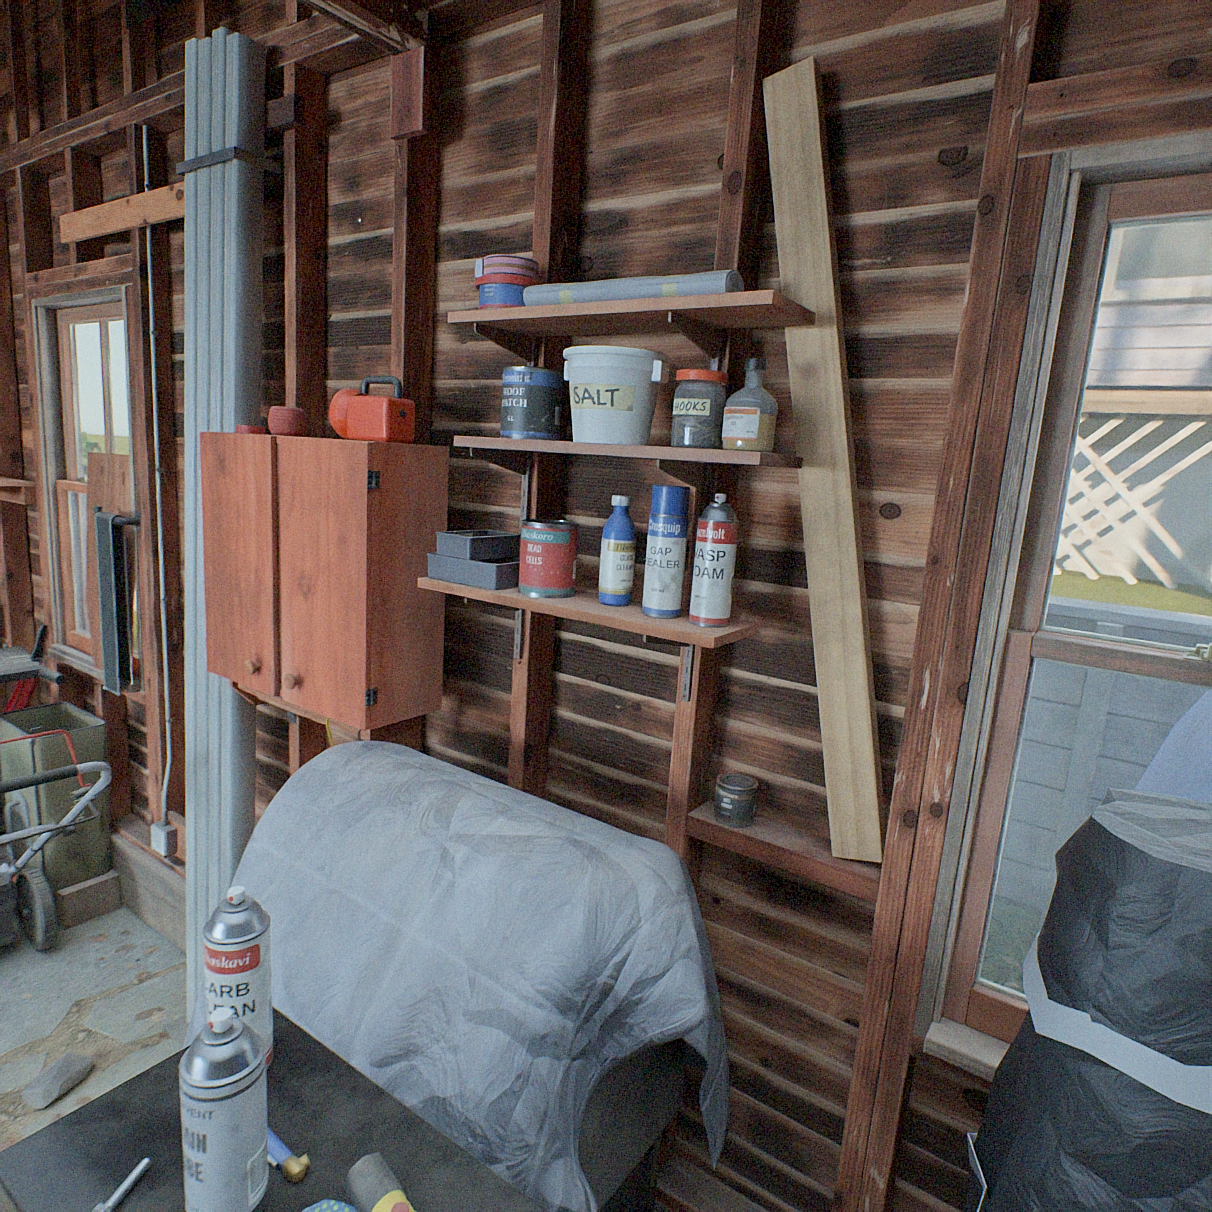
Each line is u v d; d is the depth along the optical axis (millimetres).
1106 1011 780
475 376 1776
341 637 1654
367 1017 1112
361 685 1635
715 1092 1406
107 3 2476
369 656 1625
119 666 2683
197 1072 632
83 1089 2111
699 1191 1615
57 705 2984
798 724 1430
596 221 1545
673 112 1426
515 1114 1026
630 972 1104
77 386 2959
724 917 1568
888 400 1271
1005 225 1069
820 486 1284
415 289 1763
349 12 1494
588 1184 1125
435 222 1778
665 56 1421
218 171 1894
